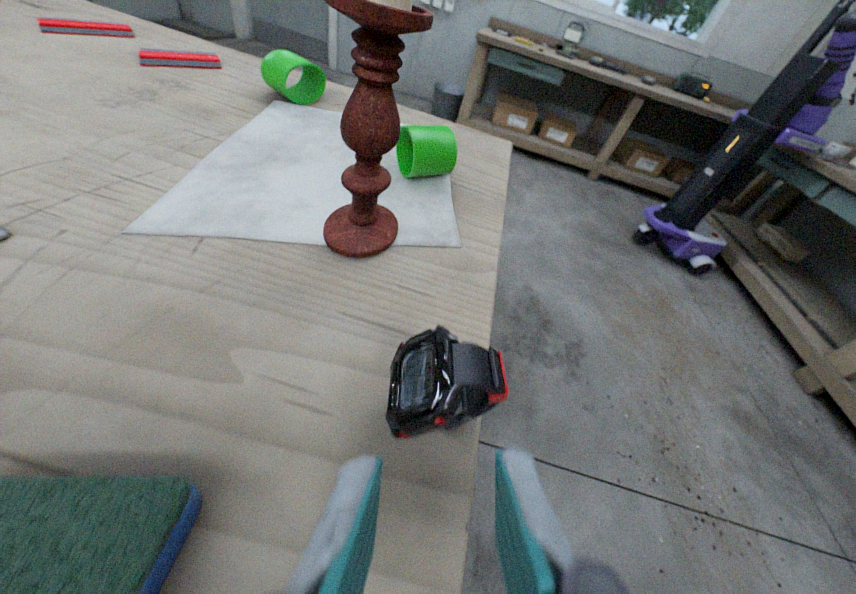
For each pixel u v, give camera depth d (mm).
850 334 1454
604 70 2234
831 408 1262
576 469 845
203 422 163
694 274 1784
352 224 285
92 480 120
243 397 176
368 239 283
